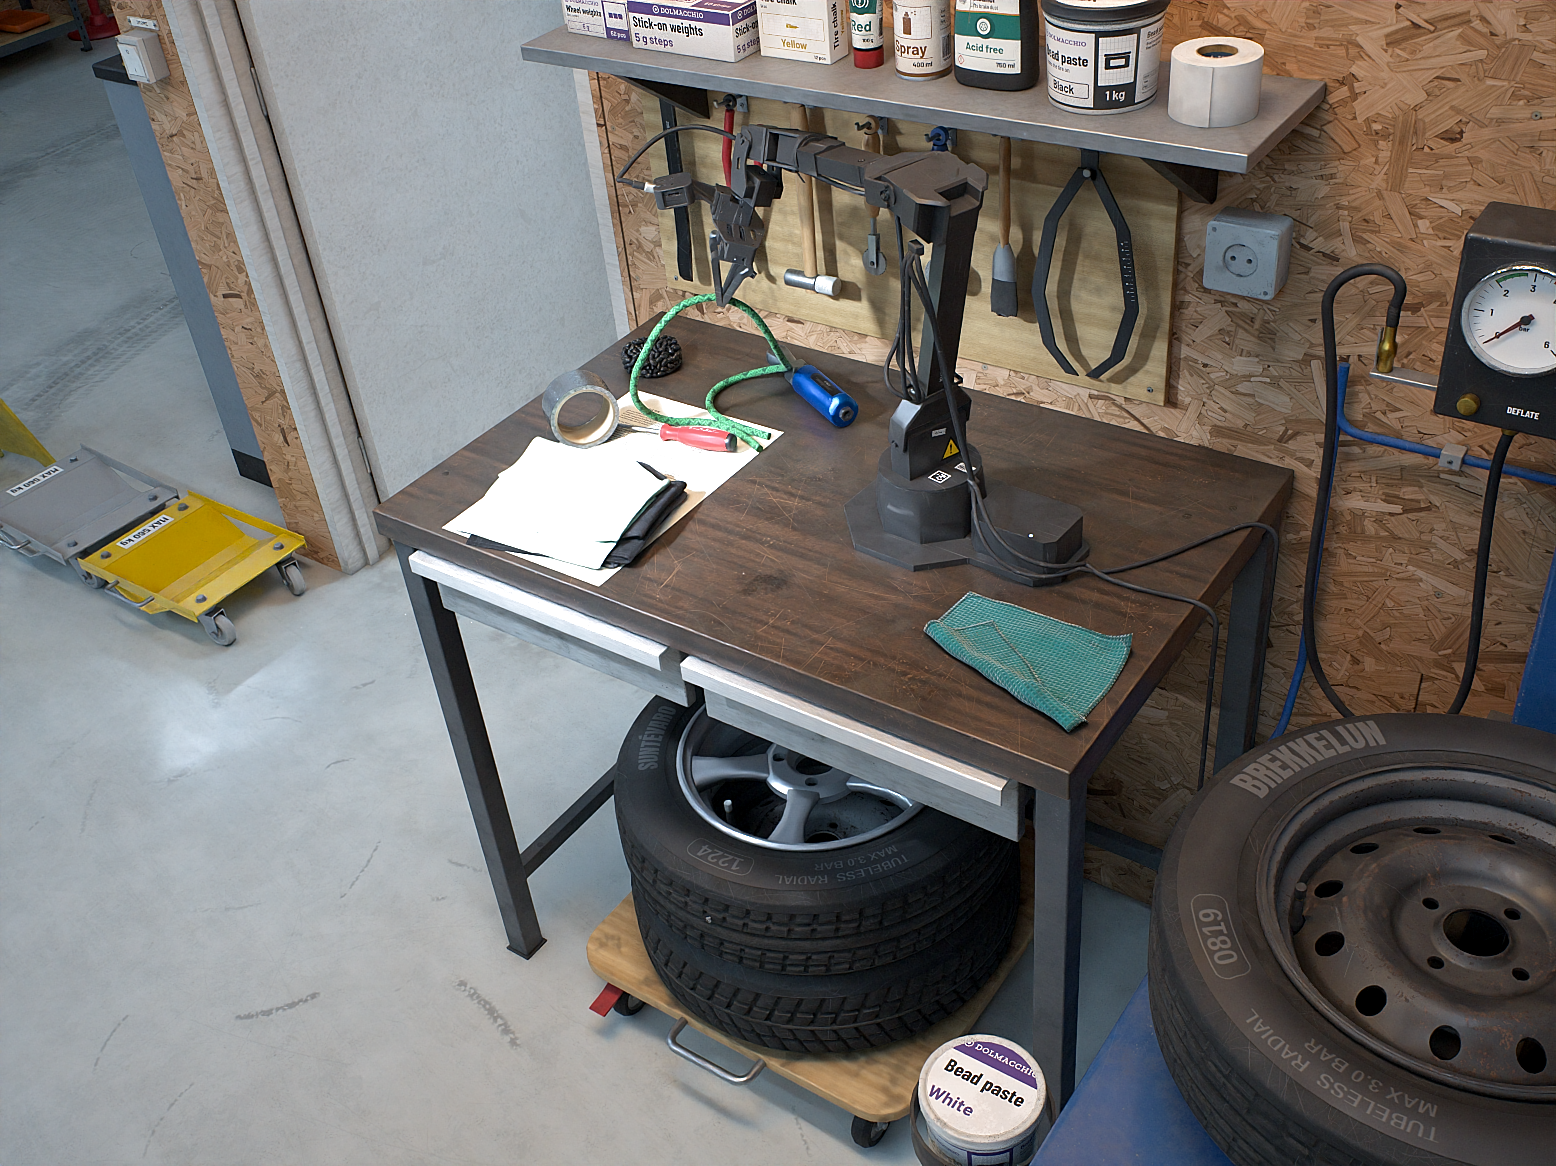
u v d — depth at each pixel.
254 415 3.337
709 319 2.385
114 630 3.387
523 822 2.805
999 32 1.674
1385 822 1.563
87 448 3.798
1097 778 2.438
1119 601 1.751
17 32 6.691
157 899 2.733
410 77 3.139
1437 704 2.000
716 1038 2.254
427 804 2.865
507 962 2.550
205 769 2.997
